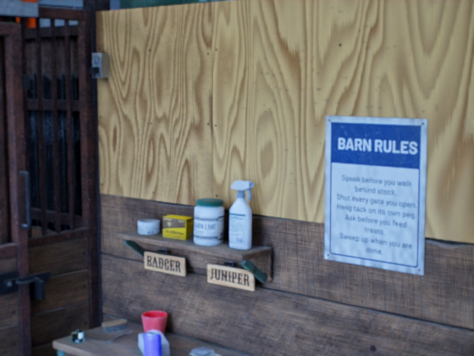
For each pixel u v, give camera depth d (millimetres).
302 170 3050
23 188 3406
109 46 3677
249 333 3294
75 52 3923
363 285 2925
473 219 2630
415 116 2730
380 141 2821
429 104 2693
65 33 3648
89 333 3582
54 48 3600
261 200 3190
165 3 3844
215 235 3207
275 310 3195
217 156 3317
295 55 3022
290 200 3099
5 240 3483
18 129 3366
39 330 3643
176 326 3563
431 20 2661
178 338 3510
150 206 3602
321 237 3024
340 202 2951
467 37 2587
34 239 3579
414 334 2808
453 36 2617
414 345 2812
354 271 2944
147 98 3550
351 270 2952
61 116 4054
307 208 3051
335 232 2976
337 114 2927
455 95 2631
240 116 3220
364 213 2889
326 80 2944
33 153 4225
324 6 2921
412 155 2747
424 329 2781
